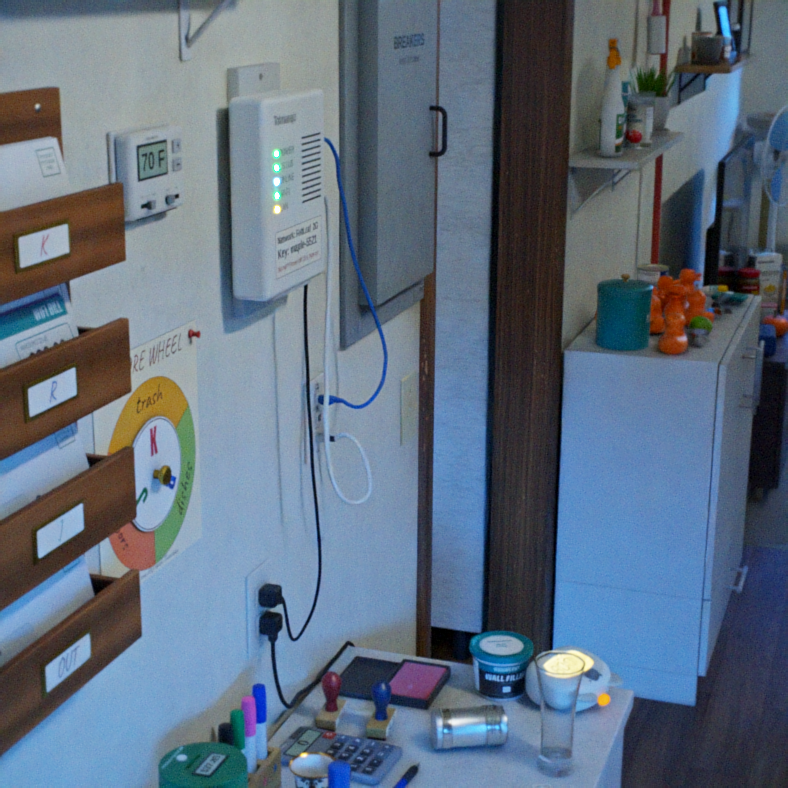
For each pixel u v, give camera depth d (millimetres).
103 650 1391
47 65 1338
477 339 3567
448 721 1893
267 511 1927
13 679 1246
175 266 1614
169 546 1660
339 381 2137
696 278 3978
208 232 1684
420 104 2237
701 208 5874
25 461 1321
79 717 1507
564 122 3323
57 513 1288
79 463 1397
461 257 3527
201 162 1650
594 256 3868
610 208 4019
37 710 1288
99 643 1382
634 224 4410
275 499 1949
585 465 3548
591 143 3692
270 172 1679
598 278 3950
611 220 4050
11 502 1293
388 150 2118
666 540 3530
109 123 1452
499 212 3413
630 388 3463
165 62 1549
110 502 1377
